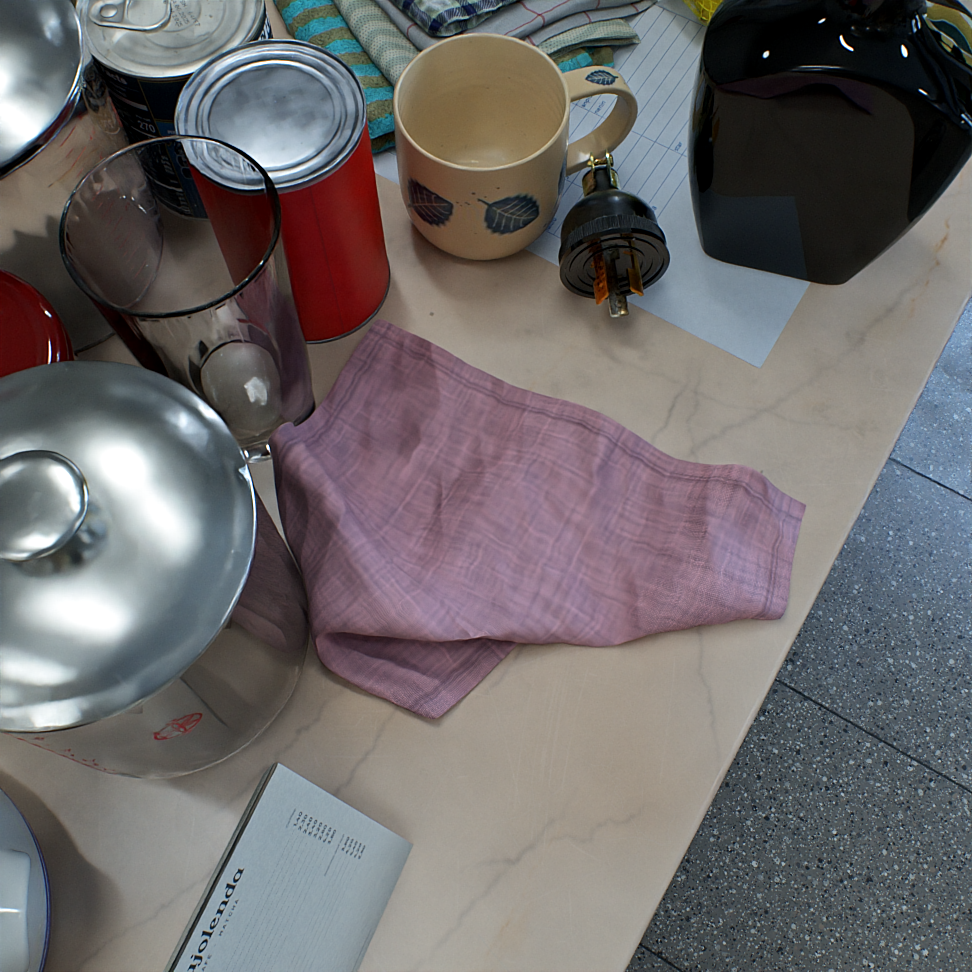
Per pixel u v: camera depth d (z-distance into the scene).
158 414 0.361
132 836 0.449
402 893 0.440
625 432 0.514
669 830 0.449
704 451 0.518
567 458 0.504
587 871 0.443
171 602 0.334
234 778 0.458
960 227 0.570
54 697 0.325
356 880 0.401
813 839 1.381
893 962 1.324
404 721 0.468
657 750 0.462
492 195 0.498
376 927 0.434
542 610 0.469
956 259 0.562
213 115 0.446
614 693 0.472
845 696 1.454
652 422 0.525
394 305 0.552
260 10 0.486
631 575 0.485
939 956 1.326
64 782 0.458
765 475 0.513
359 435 0.520
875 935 1.336
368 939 0.430
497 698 0.471
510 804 0.454
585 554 0.494
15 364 0.425
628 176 0.584
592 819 0.451
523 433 0.517
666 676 0.475
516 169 0.486
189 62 0.474
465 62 0.529
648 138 0.594
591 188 0.538
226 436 0.363
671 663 0.477
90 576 0.333
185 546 0.340
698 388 0.532
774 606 0.479
